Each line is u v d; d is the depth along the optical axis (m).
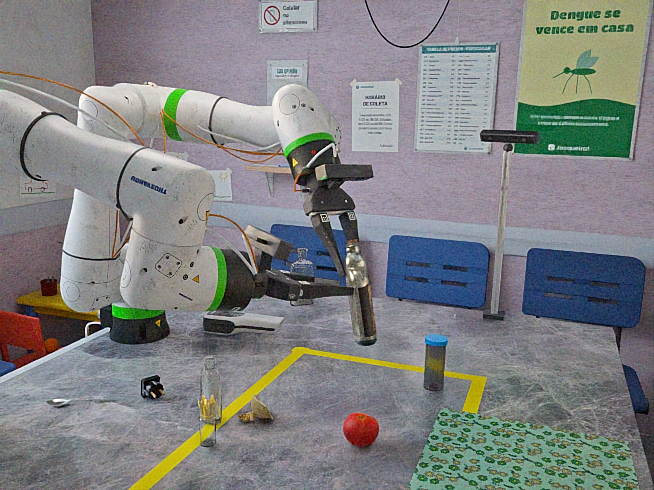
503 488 1.022
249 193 2.991
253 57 2.849
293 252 2.878
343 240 2.778
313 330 1.736
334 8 2.670
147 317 1.612
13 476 1.029
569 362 1.552
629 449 1.152
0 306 2.780
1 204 2.733
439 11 2.517
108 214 1.395
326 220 1.183
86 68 3.125
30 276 2.920
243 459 1.090
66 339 3.176
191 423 1.211
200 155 3.049
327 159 1.200
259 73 2.853
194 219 0.890
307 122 1.213
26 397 1.305
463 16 2.487
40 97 2.875
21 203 2.832
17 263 2.843
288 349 1.594
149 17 3.005
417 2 2.541
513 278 2.613
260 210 2.973
